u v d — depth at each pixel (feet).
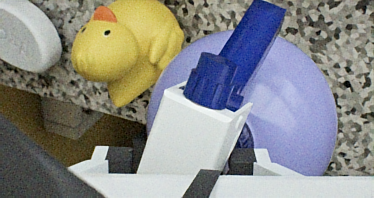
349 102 1.508
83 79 1.835
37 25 1.720
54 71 1.869
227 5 1.527
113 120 3.202
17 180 0.268
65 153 2.856
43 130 2.656
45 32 1.726
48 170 0.291
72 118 2.551
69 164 2.909
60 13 1.757
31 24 1.712
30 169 0.282
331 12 1.423
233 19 1.538
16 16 1.716
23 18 1.714
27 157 0.286
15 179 0.267
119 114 1.838
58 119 2.588
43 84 1.913
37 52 1.720
